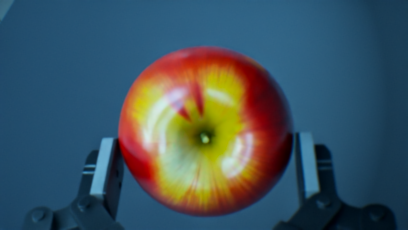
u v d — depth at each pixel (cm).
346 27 55.6
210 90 28.2
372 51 54.1
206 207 29.1
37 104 80.5
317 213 25.7
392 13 53.1
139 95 29.6
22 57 82.4
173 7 67.4
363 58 54.6
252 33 61.4
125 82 71.4
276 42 59.8
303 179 27.3
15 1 83.5
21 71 82.5
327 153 28.7
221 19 63.6
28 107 81.5
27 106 81.7
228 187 28.5
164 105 28.5
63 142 77.4
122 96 71.6
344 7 55.7
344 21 55.7
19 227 82.2
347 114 55.4
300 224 25.4
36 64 80.7
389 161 53.1
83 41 75.6
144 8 69.8
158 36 68.5
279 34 59.6
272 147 28.3
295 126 58.4
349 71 55.3
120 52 71.9
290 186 58.6
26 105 81.8
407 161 52.2
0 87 85.1
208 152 29.4
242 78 28.4
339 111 55.8
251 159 28.2
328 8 56.6
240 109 28.0
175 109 28.3
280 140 28.6
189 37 66.0
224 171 28.6
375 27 54.0
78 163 75.8
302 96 58.0
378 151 53.7
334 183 27.4
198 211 29.5
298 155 28.4
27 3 82.0
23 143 82.0
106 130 73.0
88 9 75.1
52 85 78.8
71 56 76.8
